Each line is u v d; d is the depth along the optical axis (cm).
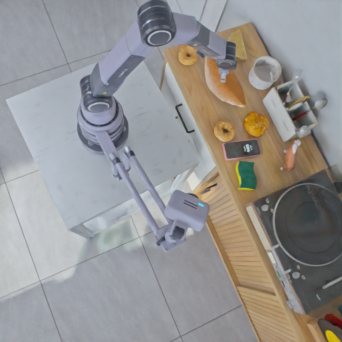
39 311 191.8
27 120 141.5
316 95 137.9
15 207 203.1
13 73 222.0
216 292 205.7
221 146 141.6
